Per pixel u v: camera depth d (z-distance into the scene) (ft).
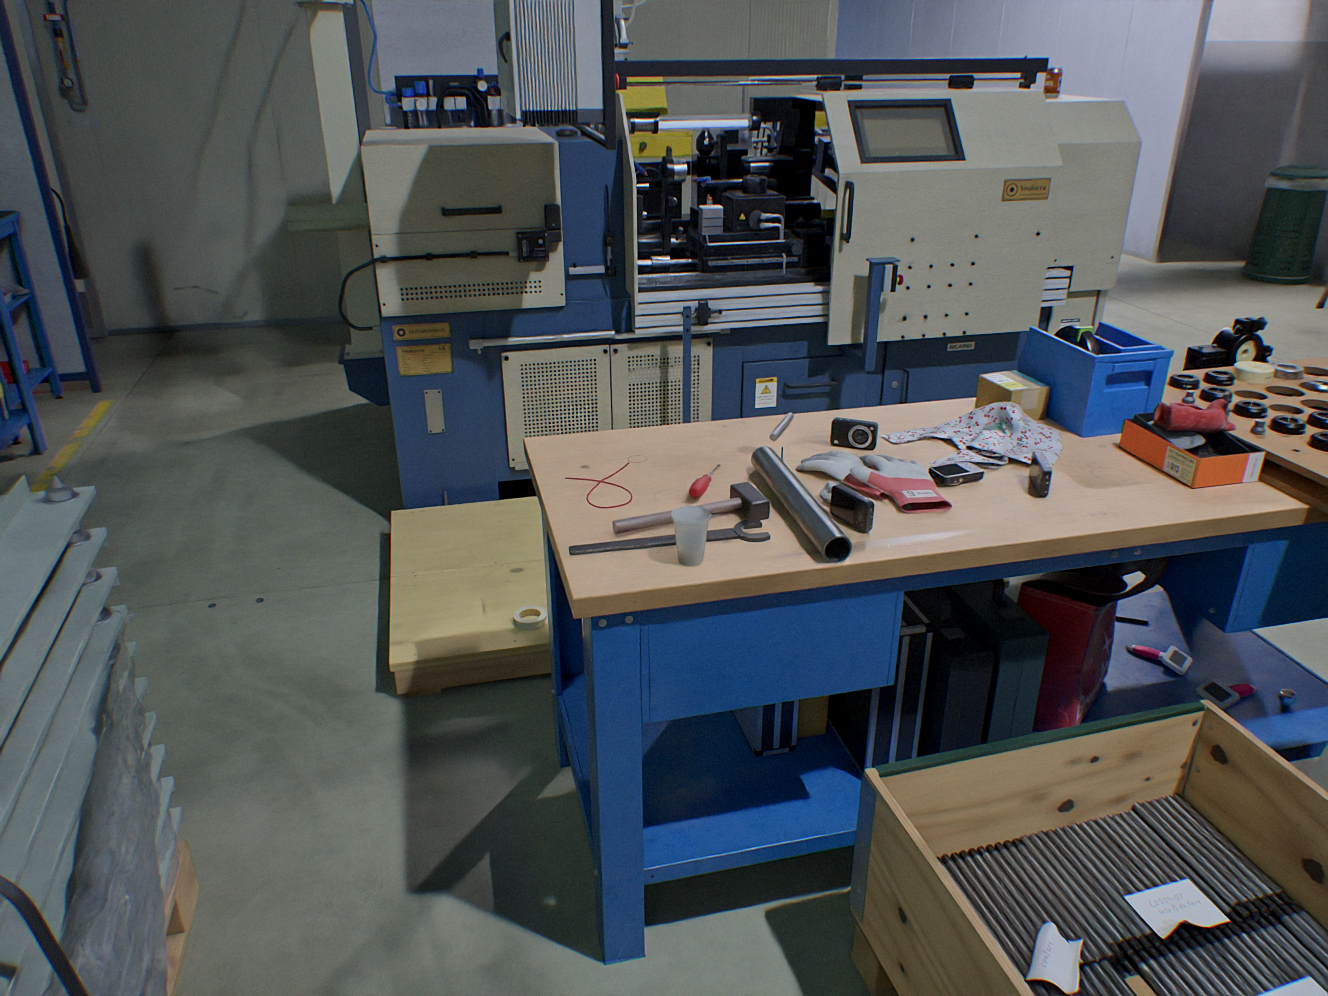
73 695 5.521
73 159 19.249
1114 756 6.655
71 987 4.123
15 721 4.866
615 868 6.362
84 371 17.240
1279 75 25.971
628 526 6.064
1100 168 12.723
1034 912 6.111
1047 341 7.859
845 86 12.693
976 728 7.079
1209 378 8.028
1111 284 13.466
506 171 11.000
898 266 12.177
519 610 9.855
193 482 13.925
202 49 19.020
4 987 4.150
